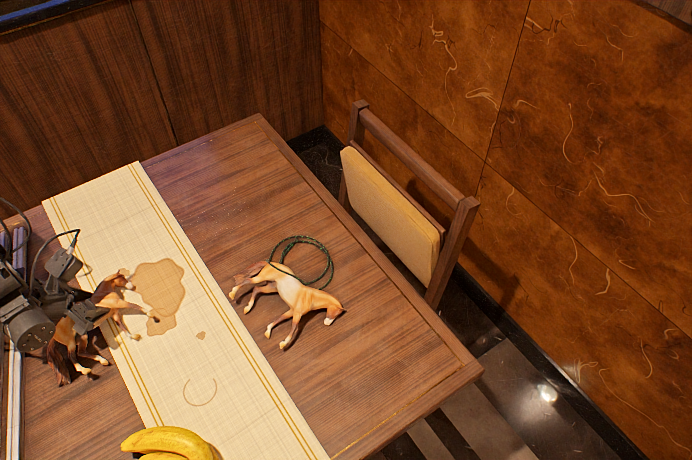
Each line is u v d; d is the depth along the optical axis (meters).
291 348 1.065
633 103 1.087
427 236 1.189
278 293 1.141
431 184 1.188
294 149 2.418
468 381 1.025
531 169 1.424
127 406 0.996
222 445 0.953
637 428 1.540
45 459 0.940
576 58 1.152
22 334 0.849
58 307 0.961
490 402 1.759
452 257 1.239
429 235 1.192
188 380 1.025
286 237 1.231
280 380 1.026
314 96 2.272
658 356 1.344
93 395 1.009
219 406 0.995
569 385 1.705
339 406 0.995
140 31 1.671
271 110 2.186
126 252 1.206
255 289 1.116
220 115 2.055
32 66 1.550
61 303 0.966
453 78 1.525
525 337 1.794
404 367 1.041
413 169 1.224
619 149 1.164
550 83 1.241
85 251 1.207
